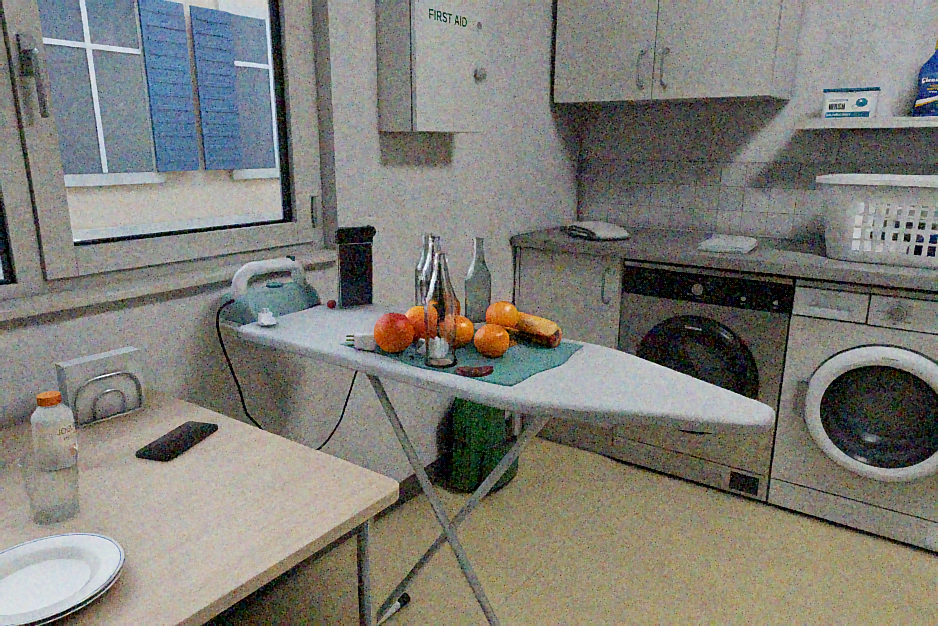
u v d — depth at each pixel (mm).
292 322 1598
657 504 2511
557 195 3121
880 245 2459
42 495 1100
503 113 2660
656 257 2484
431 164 2347
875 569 2152
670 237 2817
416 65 1986
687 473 2662
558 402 1123
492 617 1478
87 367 1352
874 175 2461
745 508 2492
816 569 2147
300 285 1767
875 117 2545
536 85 2827
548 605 1965
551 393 1161
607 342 2712
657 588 2044
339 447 2185
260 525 1015
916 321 2118
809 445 2376
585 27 2755
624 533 2325
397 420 1534
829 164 2651
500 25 2555
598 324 2719
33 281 1438
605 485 2644
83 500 1085
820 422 2301
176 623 813
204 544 968
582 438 2947
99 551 914
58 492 1109
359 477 1158
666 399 1138
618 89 2726
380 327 1333
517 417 3070
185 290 1656
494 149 2647
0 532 999
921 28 2419
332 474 1168
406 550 2220
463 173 2506
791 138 2717
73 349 1465
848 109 2445
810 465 2388
